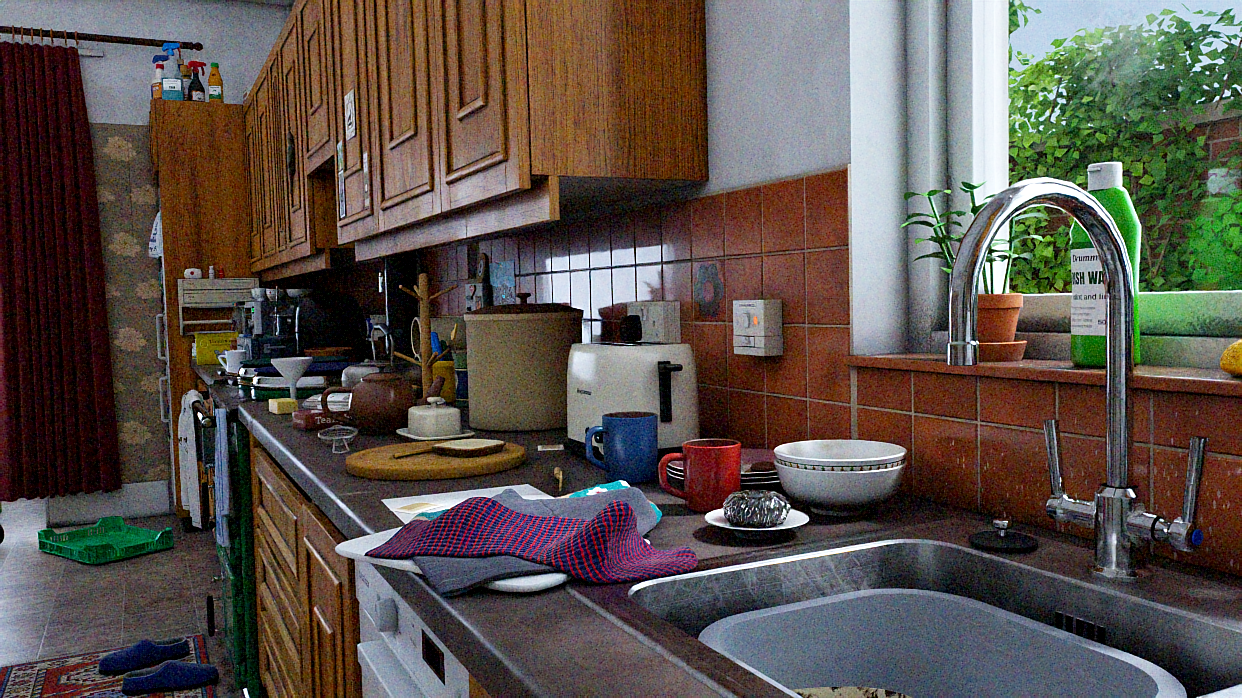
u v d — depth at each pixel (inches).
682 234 70.25
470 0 68.30
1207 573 35.93
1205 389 35.80
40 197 207.28
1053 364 44.26
